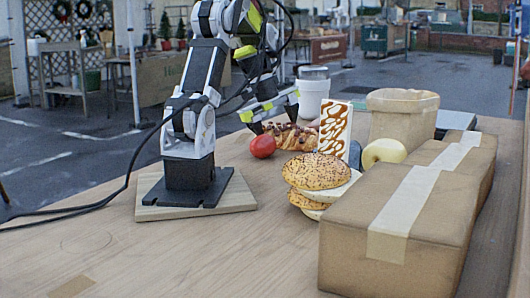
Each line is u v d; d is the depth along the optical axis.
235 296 0.504
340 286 0.494
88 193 0.811
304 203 0.687
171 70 5.133
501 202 0.724
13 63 6.059
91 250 0.604
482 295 0.475
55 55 6.745
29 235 0.640
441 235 0.429
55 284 0.515
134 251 0.605
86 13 6.910
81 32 5.115
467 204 0.497
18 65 6.187
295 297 0.500
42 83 5.767
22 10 5.960
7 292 0.489
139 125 4.645
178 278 0.541
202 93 0.802
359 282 0.479
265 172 0.912
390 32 11.996
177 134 0.752
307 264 0.570
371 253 0.461
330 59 8.805
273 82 1.037
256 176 0.890
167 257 0.591
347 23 14.015
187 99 0.737
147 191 0.784
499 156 0.970
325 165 0.676
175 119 0.741
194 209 0.710
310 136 1.037
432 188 0.549
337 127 0.795
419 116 0.920
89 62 7.360
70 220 0.697
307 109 1.318
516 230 0.577
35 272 0.539
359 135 1.169
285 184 0.846
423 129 0.930
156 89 4.969
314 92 1.298
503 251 0.566
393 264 0.451
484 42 13.894
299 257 0.588
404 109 0.915
